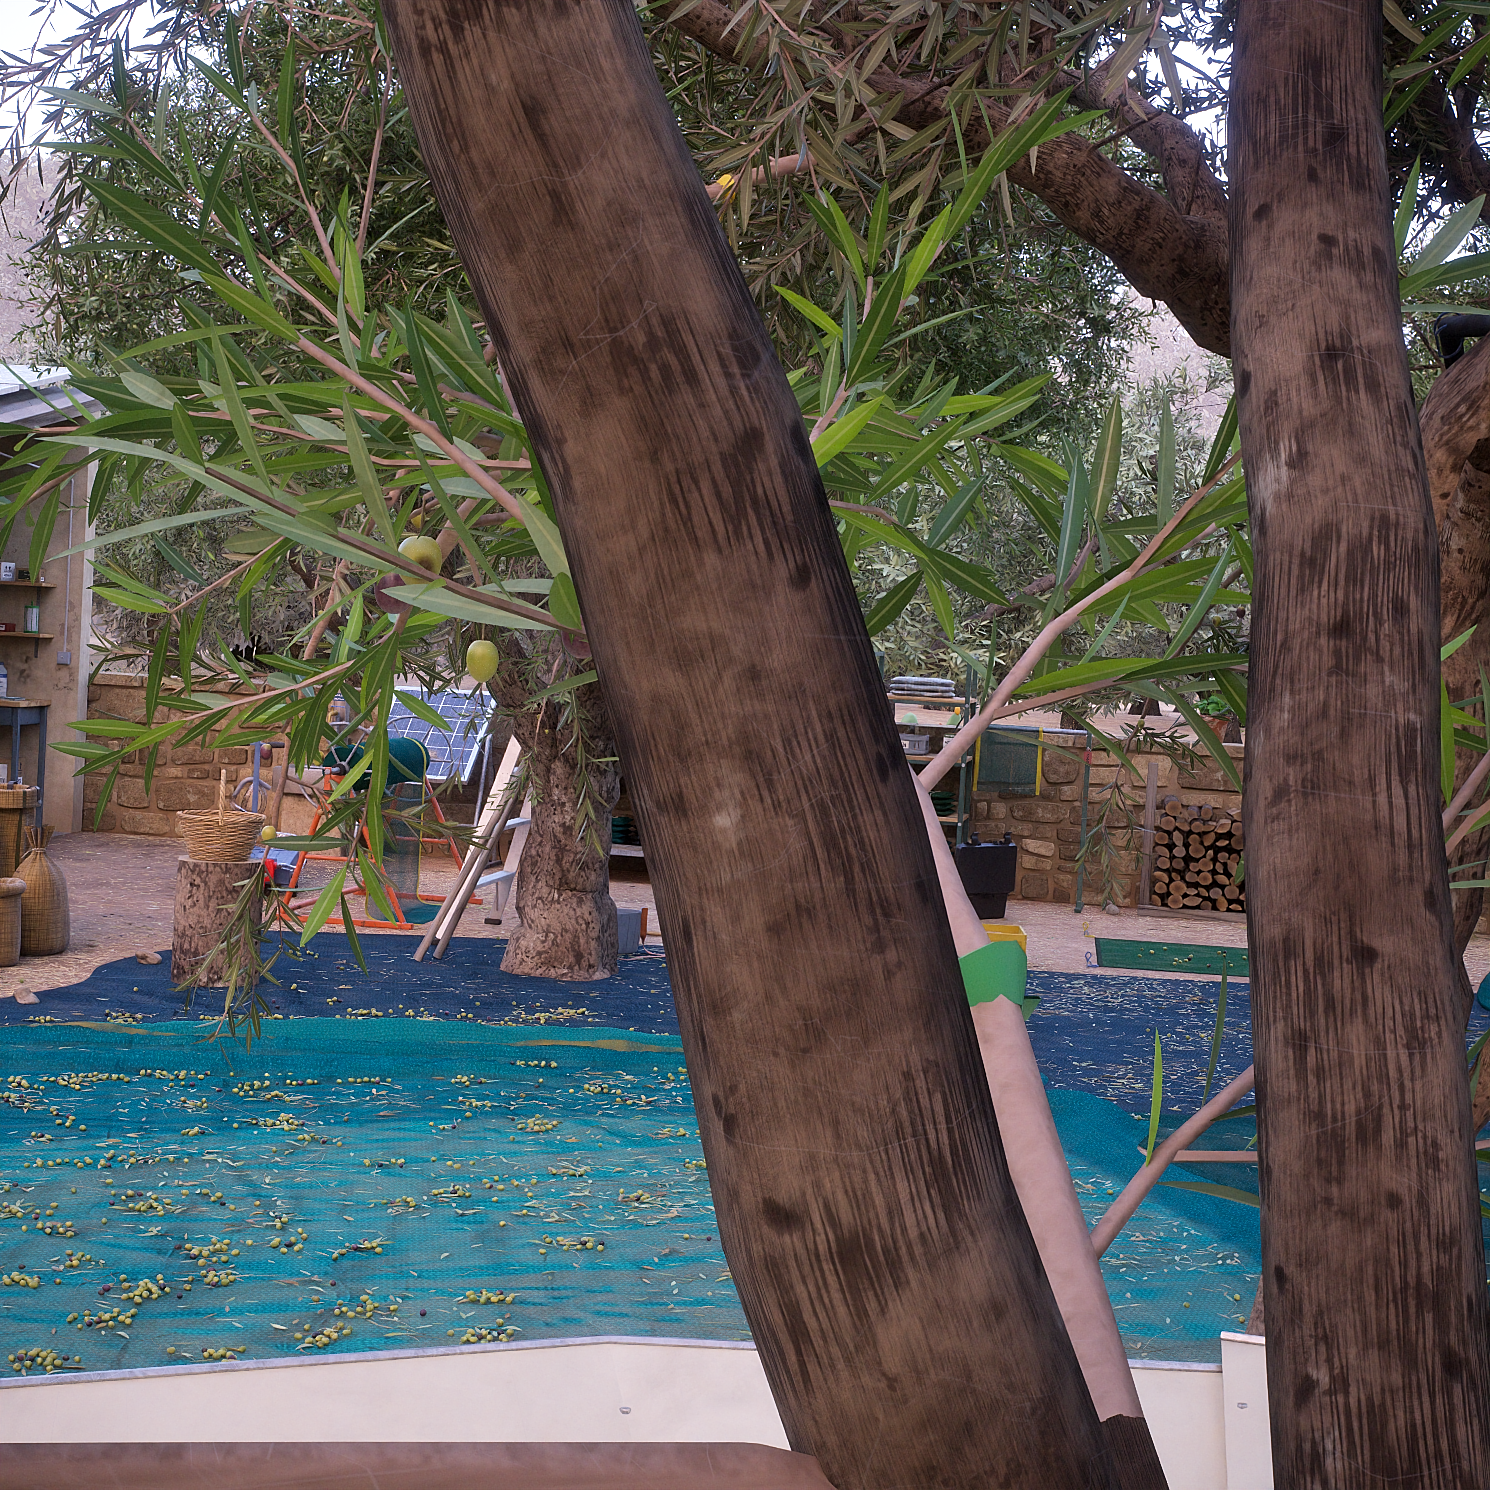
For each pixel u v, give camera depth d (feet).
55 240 12.033
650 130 1.608
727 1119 1.630
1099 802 55.294
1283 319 2.414
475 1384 6.127
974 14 14.502
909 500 3.735
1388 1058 2.144
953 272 20.741
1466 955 50.244
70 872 50.650
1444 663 12.535
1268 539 2.383
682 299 1.604
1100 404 38.054
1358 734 2.245
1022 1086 2.418
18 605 58.276
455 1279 22.123
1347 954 2.173
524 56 1.578
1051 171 12.847
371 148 31.934
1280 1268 2.162
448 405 4.755
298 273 4.529
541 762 40.116
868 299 3.900
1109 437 3.330
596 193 1.588
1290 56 2.555
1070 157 12.888
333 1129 27.958
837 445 3.419
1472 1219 2.169
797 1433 1.680
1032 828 55.580
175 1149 26.521
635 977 40.725
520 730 39.869
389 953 41.824
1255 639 2.380
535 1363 6.245
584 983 39.765
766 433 1.619
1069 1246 2.317
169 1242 22.806
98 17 11.851
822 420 3.611
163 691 58.520
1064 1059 35.303
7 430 3.594
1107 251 13.330
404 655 12.044
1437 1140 2.139
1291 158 2.492
